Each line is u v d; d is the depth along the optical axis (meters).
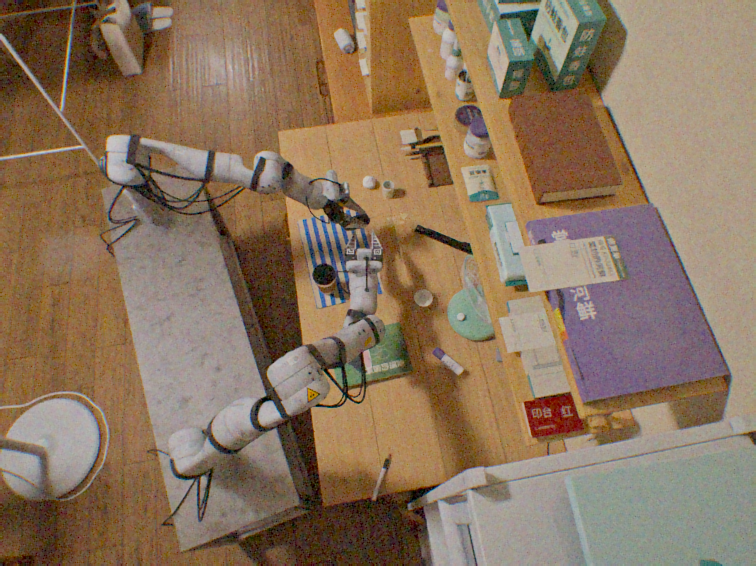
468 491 0.674
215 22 3.076
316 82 2.887
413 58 1.674
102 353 2.258
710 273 0.743
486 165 1.253
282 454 1.499
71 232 2.499
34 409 2.131
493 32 0.925
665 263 0.796
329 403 1.432
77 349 2.265
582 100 0.901
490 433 1.403
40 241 2.478
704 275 0.756
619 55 0.877
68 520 1.989
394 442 1.392
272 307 2.350
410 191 1.710
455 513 0.912
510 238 1.120
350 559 1.945
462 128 1.272
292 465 1.937
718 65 0.664
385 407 1.429
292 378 0.957
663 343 0.744
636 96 0.850
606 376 0.724
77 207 2.556
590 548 0.536
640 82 0.833
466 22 1.027
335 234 1.640
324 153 1.770
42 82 2.885
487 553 0.642
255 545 1.962
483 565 0.648
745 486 0.560
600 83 0.950
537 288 0.776
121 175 1.154
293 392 0.957
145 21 2.997
